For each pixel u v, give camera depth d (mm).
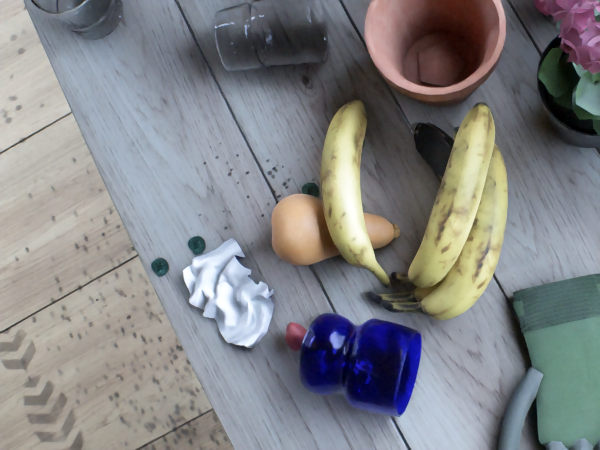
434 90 1005
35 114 2035
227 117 1125
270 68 1135
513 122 1120
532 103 1124
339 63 1135
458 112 1123
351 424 1061
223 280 1081
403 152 1115
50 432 1912
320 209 1050
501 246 1030
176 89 1132
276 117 1124
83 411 1920
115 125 1125
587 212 1100
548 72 939
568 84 952
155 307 1957
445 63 1117
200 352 1076
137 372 1933
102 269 1972
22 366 1937
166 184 1112
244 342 1063
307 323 1081
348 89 1129
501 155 1055
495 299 1084
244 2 1151
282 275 1091
